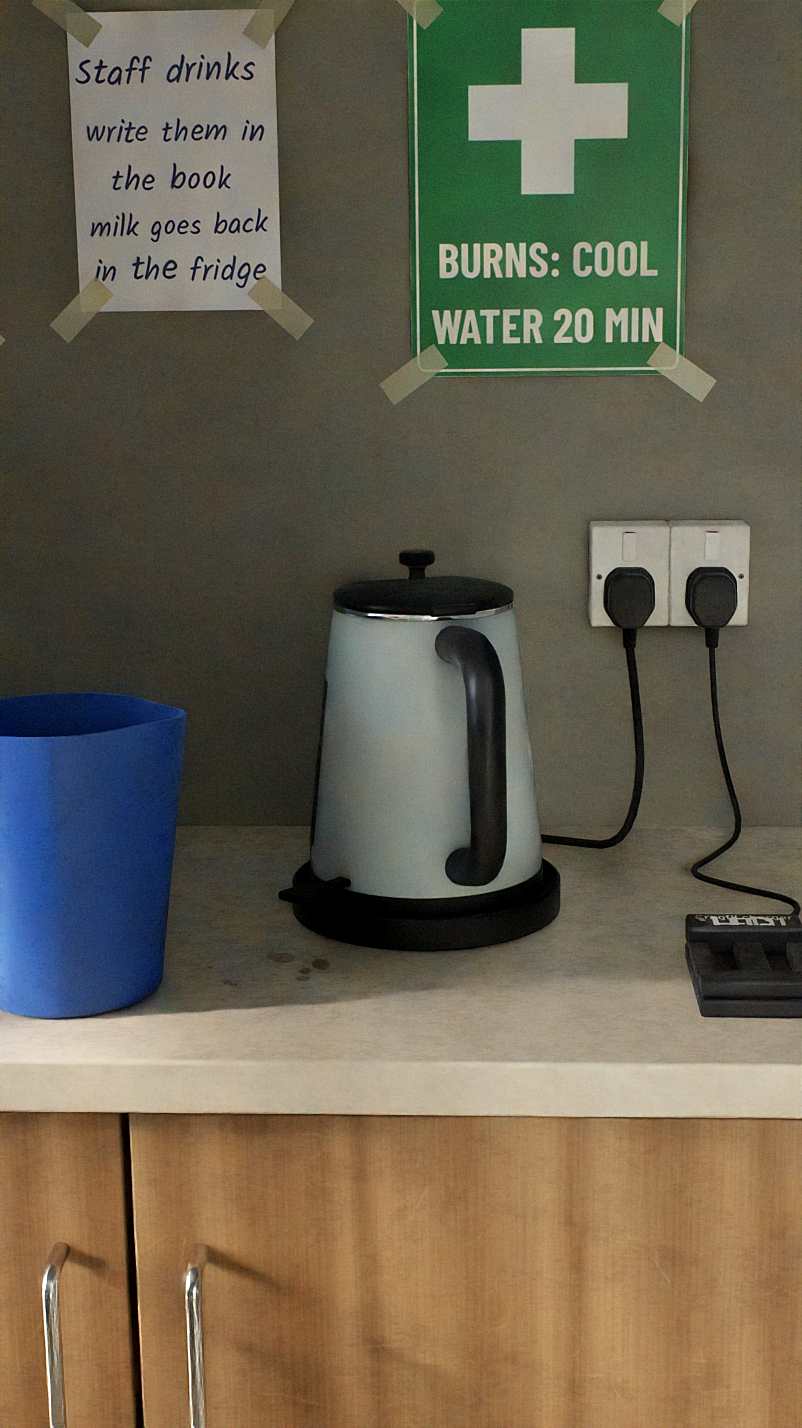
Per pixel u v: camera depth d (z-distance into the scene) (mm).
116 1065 1047
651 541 1395
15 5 1365
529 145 1367
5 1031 1088
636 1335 1079
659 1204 1061
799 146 1361
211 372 1416
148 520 1443
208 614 1457
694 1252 1066
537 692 1459
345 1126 1059
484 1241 1071
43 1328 1060
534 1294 1077
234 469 1432
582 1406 1091
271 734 1476
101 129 1378
